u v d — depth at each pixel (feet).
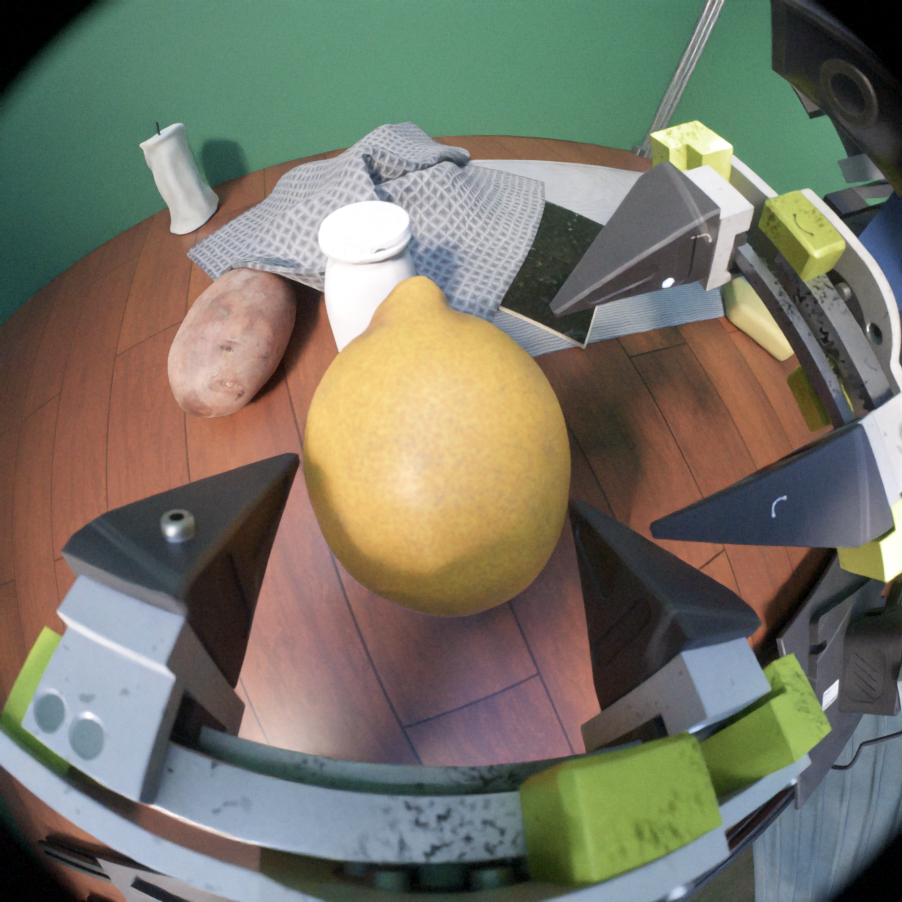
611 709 0.201
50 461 0.519
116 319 0.674
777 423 0.775
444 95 0.925
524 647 0.535
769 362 0.864
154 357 0.644
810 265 0.170
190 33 0.306
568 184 1.039
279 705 0.456
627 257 0.267
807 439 0.780
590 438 0.677
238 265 0.543
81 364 0.616
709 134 0.213
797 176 0.695
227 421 0.613
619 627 0.227
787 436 0.766
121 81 0.306
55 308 0.675
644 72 0.849
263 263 0.552
